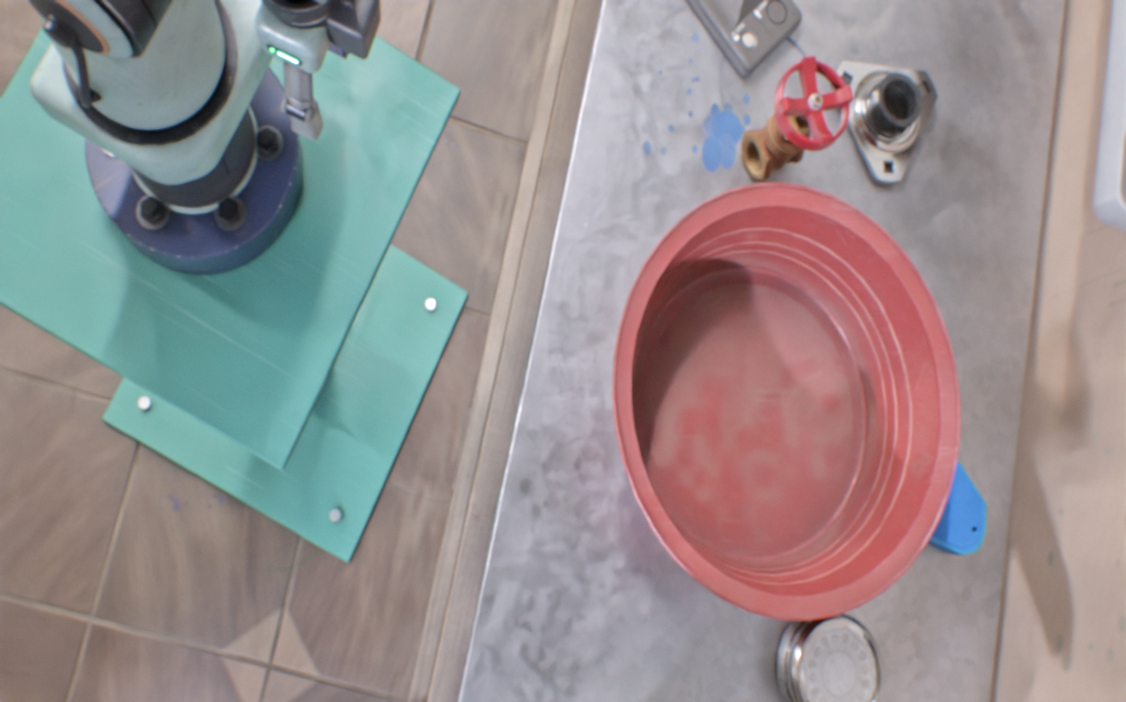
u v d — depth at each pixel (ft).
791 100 2.335
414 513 5.148
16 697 4.651
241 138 2.326
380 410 5.145
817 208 2.326
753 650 2.464
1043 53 2.914
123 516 4.864
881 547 2.279
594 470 2.452
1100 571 2.335
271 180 2.503
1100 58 2.786
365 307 5.211
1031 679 2.490
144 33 1.689
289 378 2.584
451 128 5.505
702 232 2.281
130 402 4.905
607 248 2.548
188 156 2.029
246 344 2.575
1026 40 2.909
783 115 2.337
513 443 2.422
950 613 2.586
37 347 4.903
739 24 2.666
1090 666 2.298
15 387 4.855
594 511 2.437
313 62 1.525
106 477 4.877
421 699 4.716
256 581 4.942
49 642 4.715
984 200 2.797
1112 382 2.440
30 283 2.491
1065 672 2.375
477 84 5.576
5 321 4.891
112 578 4.812
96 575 4.801
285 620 4.942
